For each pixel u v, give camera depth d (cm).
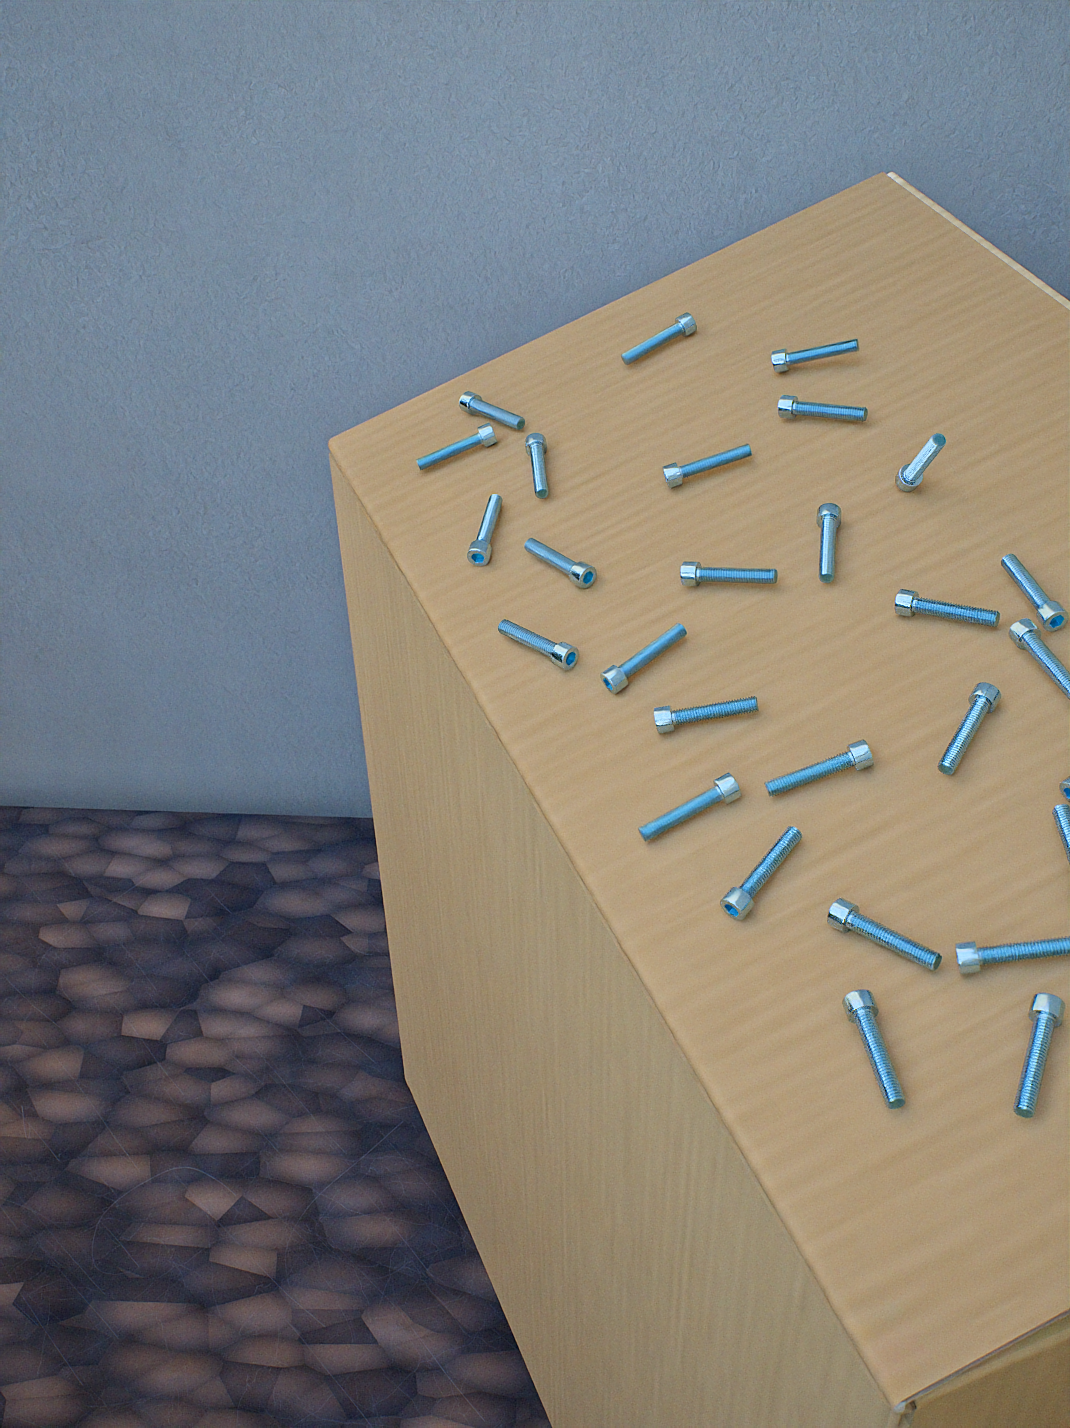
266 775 126.0
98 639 117.9
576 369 74.8
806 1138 46.6
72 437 106.5
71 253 97.8
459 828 71.7
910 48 86.7
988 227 93.0
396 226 95.3
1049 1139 44.9
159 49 89.3
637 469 68.9
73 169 94.2
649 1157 56.7
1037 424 64.6
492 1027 76.7
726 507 65.9
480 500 70.2
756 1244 48.2
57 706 122.5
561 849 57.0
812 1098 47.4
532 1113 73.3
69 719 123.4
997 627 58.0
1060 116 88.5
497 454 72.1
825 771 54.8
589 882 54.9
